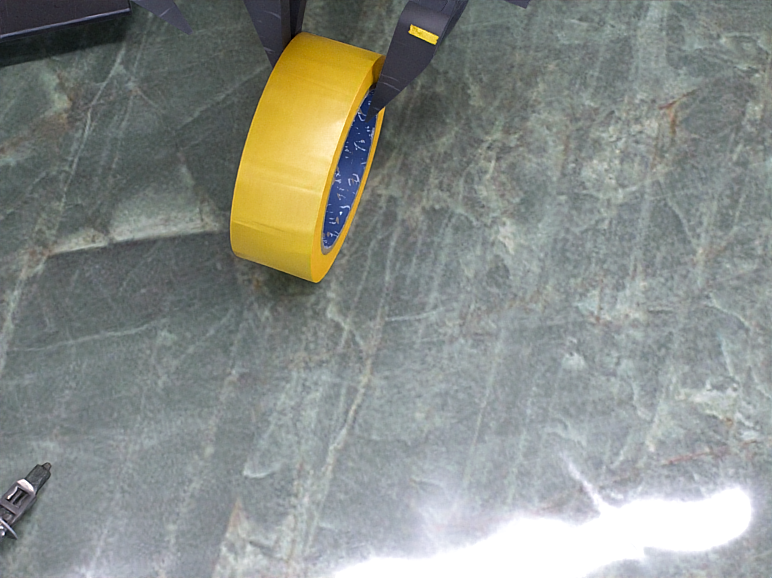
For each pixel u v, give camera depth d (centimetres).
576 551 64.1
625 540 64.2
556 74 72.3
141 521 64.6
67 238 69.4
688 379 66.8
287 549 64.1
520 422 66.1
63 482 65.2
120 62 72.7
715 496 64.9
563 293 68.3
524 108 71.7
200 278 68.6
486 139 71.1
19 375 67.0
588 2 73.8
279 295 68.3
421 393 66.6
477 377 66.9
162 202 70.0
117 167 70.7
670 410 66.3
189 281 68.6
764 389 66.6
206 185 70.3
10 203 70.0
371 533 64.4
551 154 70.8
